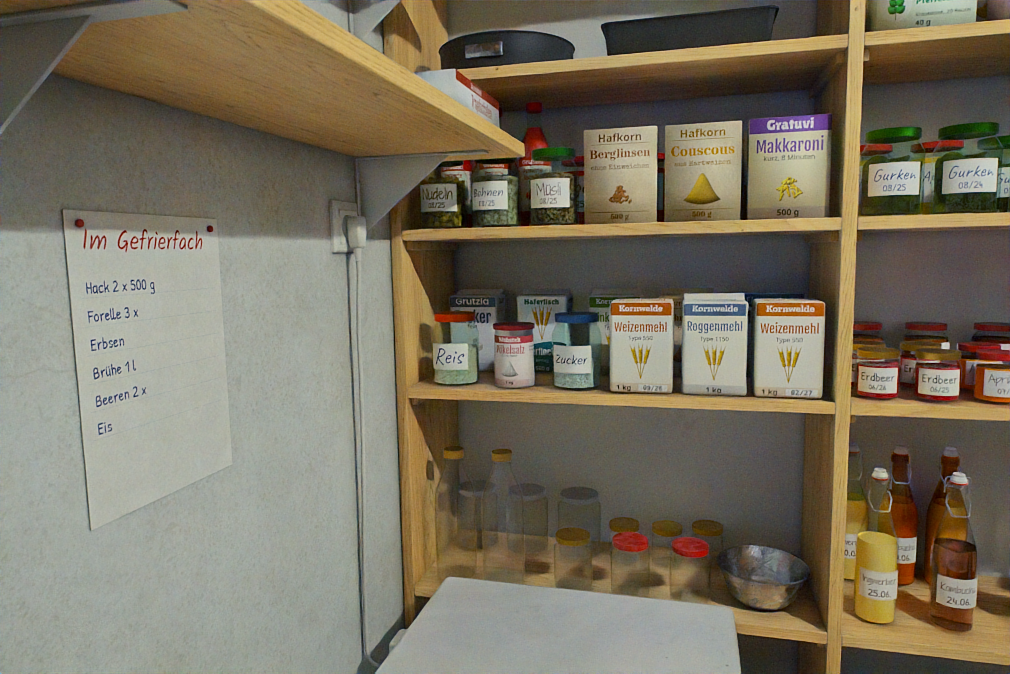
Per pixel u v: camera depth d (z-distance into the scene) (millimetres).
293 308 986
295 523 997
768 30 1162
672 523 1451
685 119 1418
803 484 1432
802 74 1231
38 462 601
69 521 631
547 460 1576
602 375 1415
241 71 612
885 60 1148
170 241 748
